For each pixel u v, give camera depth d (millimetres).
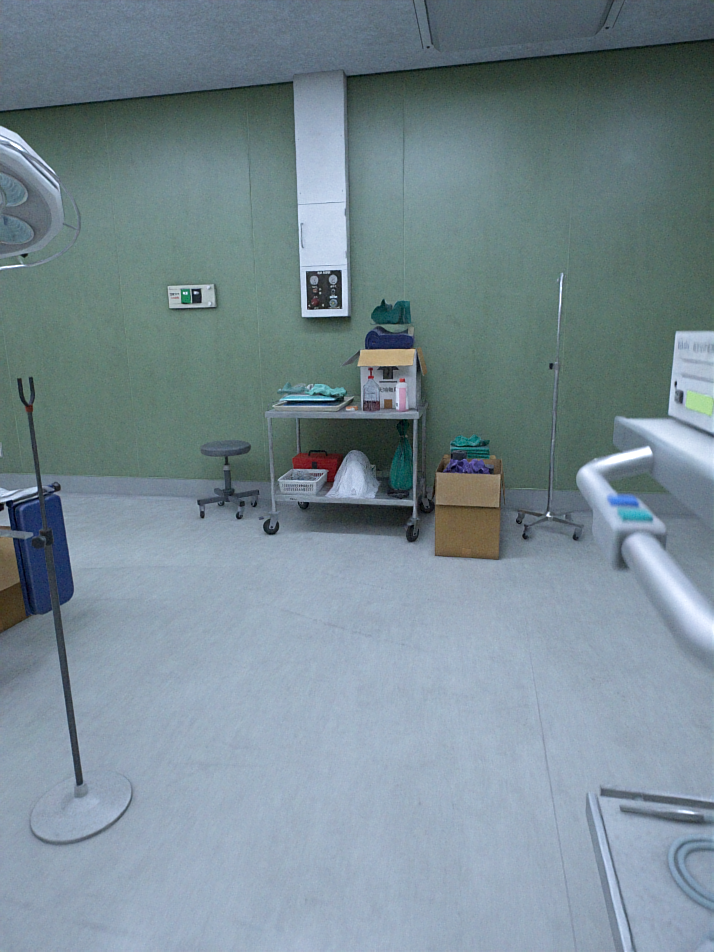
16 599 2561
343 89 3599
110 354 4366
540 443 3918
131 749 1772
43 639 2434
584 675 2112
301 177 3752
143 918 1254
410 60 3478
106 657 2287
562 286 3329
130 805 1559
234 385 4235
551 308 3731
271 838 1449
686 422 675
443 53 3398
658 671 2129
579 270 3655
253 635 2437
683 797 810
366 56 3419
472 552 3224
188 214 4038
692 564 3094
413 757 1718
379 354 3471
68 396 4504
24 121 4117
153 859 1396
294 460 3945
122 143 4021
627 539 368
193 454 4410
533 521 3519
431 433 4041
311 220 3796
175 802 1566
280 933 1218
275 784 1623
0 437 4695
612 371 3741
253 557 3300
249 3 2855
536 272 3703
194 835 1461
